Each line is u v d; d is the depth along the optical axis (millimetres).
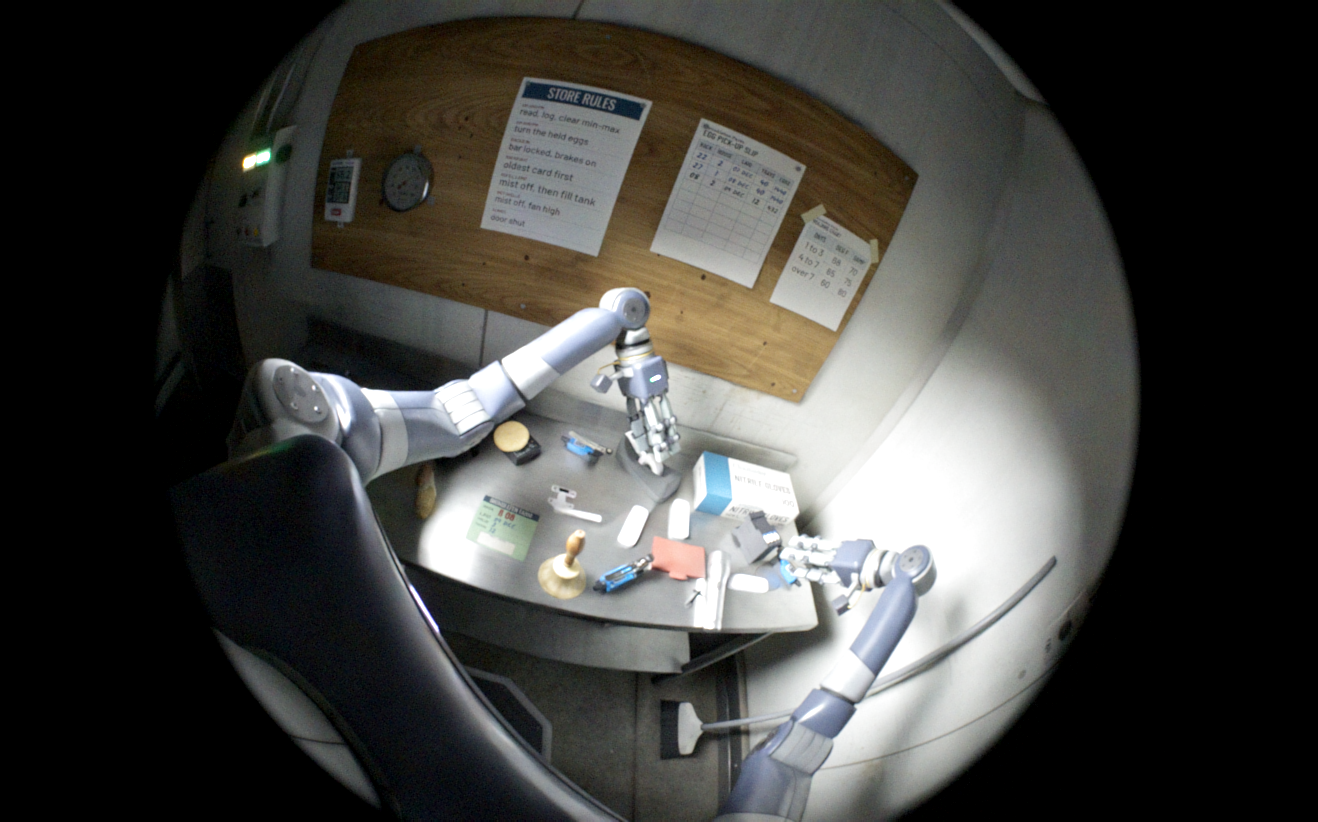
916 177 495
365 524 108
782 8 326
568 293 685
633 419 680
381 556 104
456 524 570
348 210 519
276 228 492
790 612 634
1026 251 422
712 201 577
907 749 294
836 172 523
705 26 379
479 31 348
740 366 776
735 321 715
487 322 733
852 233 589
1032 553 310
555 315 712
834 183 537
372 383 722
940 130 418
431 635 98
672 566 643
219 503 54
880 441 894
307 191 486
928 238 580
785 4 317
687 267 653
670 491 762
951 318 682
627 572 577
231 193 493
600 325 549
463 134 487
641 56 418
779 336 731
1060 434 318
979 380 589
